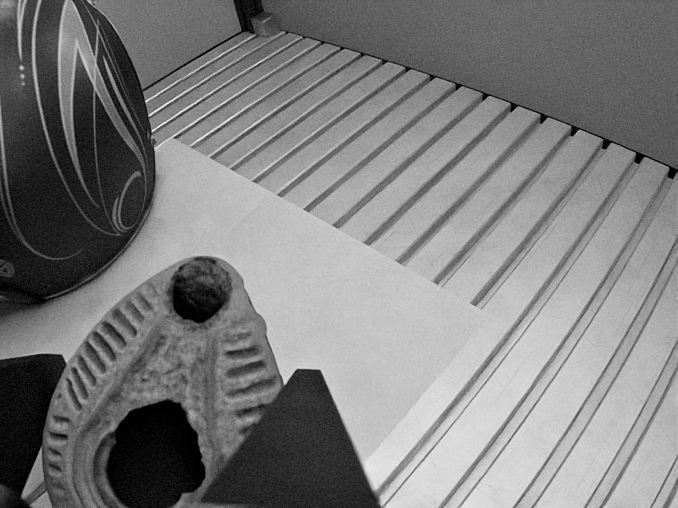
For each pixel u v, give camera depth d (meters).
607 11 0.416
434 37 0.581
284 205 0.507
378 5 0.605
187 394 0.129
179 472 0.151
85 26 0.394
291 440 0.075
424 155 0.525
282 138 0.579
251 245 0.478
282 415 0.090
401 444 0.340
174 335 0.133
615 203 0.448
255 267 0.460
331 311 0.418
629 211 0.439
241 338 0.135
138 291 0.140
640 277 0.393
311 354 0.395
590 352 0.360
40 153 0.356
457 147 0.527
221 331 0.133
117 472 0.151
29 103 0.344
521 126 0.536
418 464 0.331
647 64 0.421
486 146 0.522
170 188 0.551
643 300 0.379
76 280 0.463
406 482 0.323
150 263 0.483
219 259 0.142
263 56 0.716
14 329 0.455
